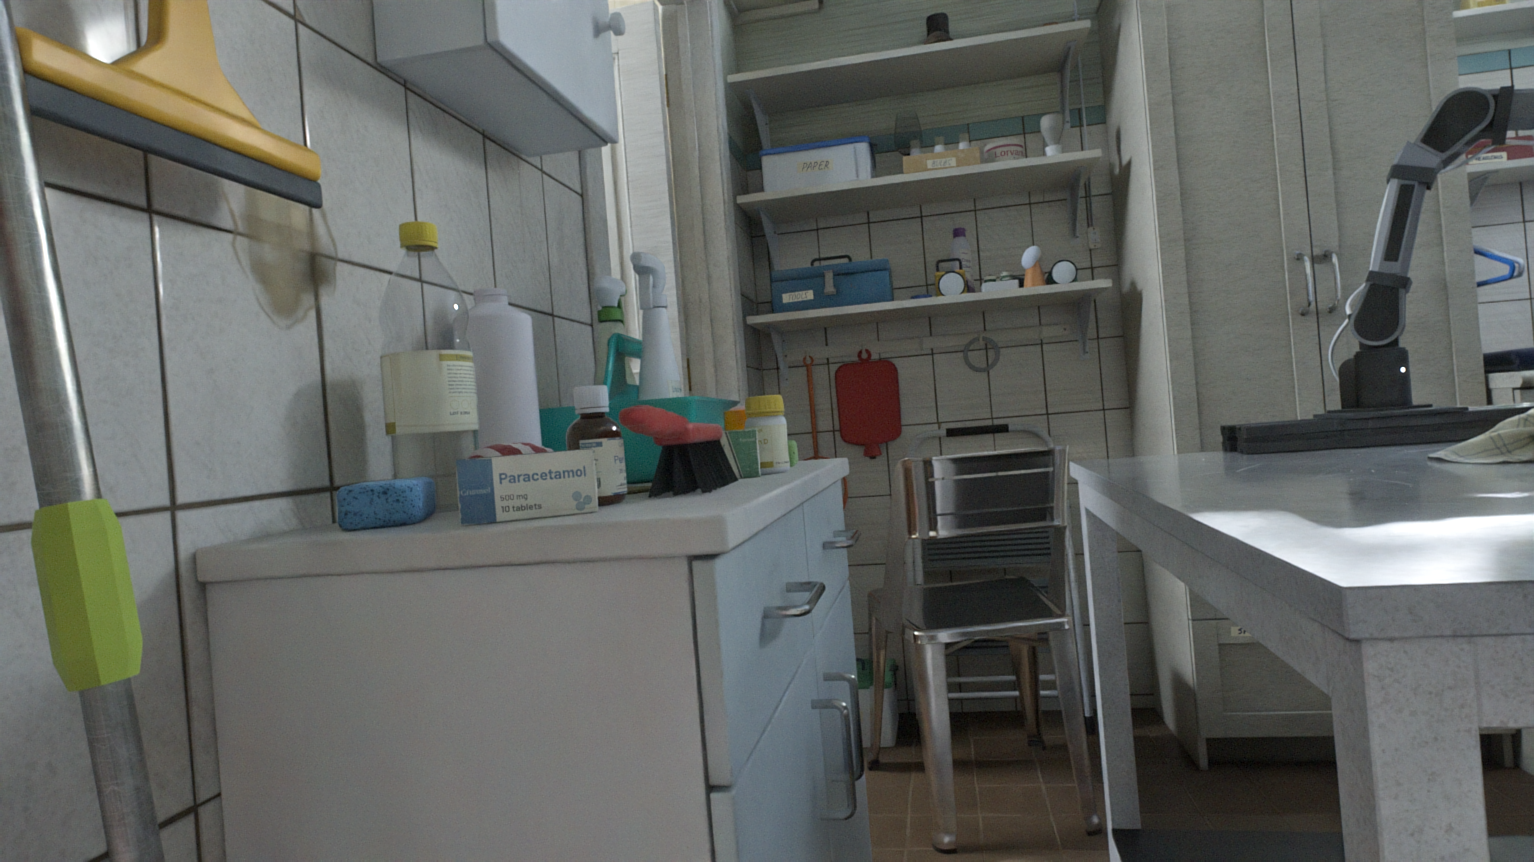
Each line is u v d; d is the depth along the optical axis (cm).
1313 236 196.0
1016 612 190.6
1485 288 230.3
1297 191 196.5
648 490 81.0
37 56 45.7
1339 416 120.6
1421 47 192.7
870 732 218.3
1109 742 131.3
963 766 215.9
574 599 55.7
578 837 55.7
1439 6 191.3
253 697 59.8
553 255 122.4
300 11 75.2
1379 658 38.6
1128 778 130.8
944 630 180.2
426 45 83.9
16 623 48.3
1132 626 246.3
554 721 56.0
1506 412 113.7
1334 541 48.9
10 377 49.1
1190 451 200.9
